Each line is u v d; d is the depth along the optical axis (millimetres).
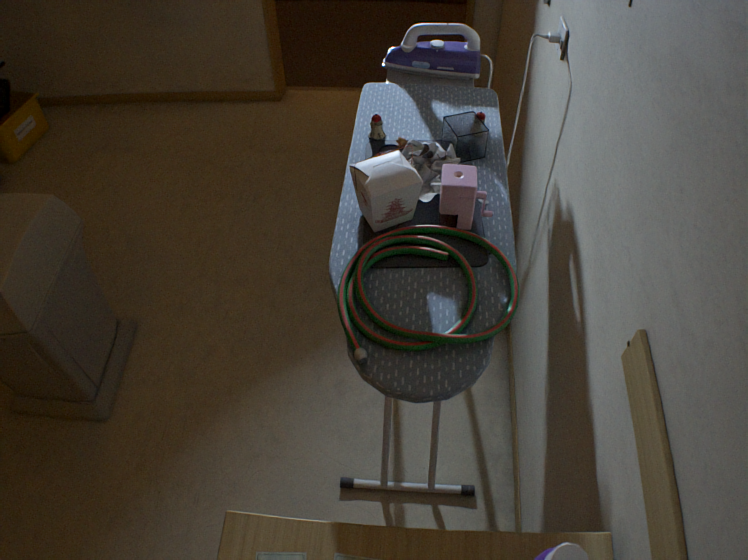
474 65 1453
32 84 2861
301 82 3026
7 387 1811
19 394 1730
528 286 1665
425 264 1046
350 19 3533
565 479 1119
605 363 944
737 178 541
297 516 1568
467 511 1577
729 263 555
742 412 506
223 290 2100
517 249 1883
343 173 2524
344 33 3402
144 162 2601
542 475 1317
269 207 2386
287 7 3678
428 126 1327
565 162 1287
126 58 2733
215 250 2230
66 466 1637
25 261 1334
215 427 1745
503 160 1248
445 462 1676
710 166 602
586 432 1014
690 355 633
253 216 2352
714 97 587
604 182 998
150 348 1932
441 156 1186
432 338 914
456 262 1049
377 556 775
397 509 1584
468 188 1017
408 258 1055
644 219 804
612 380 902
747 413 496
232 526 800
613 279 931
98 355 1757
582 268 1119
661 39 733
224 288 2107
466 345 938
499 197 1169
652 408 701
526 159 1783
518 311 1803
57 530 1500
